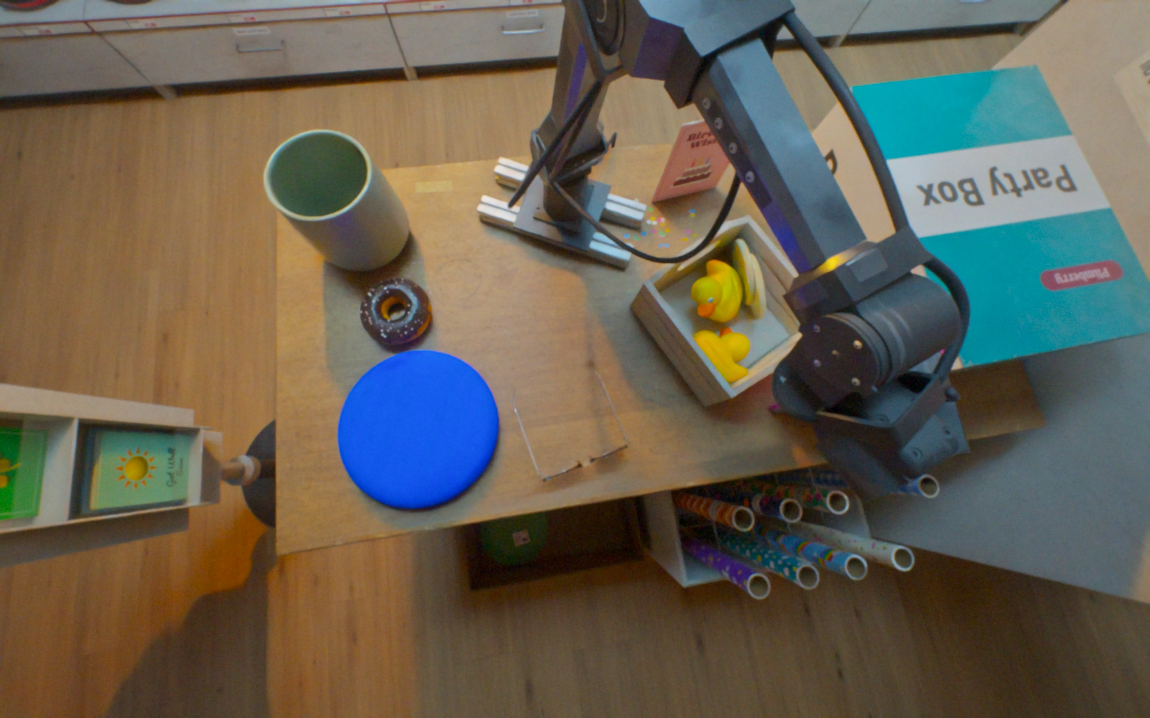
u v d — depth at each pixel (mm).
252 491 1392
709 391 607
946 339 233
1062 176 556
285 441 610
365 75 1816
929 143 557
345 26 1559
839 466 291
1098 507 647
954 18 1923
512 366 653
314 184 618
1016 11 1937
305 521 587
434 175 721
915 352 228
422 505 579
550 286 686
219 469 961
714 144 623
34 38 1444
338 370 637
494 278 684
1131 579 621
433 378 610
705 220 730
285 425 615
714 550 940
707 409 654
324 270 672
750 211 739
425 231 697
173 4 1446
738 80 242
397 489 574
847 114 239
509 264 691
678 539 1025
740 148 250
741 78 242
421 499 575
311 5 1477
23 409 613
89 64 1551
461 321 665
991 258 522
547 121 490
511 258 694
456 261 687
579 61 373
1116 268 529
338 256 593
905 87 576
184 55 1571
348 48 1638
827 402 278
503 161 700
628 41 269
